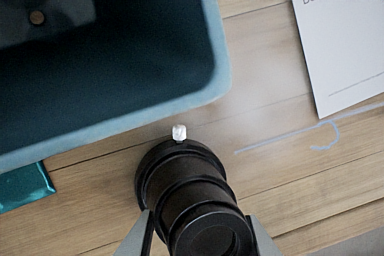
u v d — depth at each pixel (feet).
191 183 0.545
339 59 0.692
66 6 0.551
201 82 0.357
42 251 0.665
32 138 0.328
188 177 0.550
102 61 0.494
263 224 0.758
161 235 0.566
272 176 0.731
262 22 0.642
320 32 0.667
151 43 0.485
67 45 0.537
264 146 0.709
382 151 0.776
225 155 0.695
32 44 0.542
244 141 0.696
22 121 0.371
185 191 0.531
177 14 0.387
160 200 0.550
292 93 0.692
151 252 0.716
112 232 0.686
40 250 0.663
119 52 0.509
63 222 0.659
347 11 0.670
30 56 0.526
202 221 0.478
